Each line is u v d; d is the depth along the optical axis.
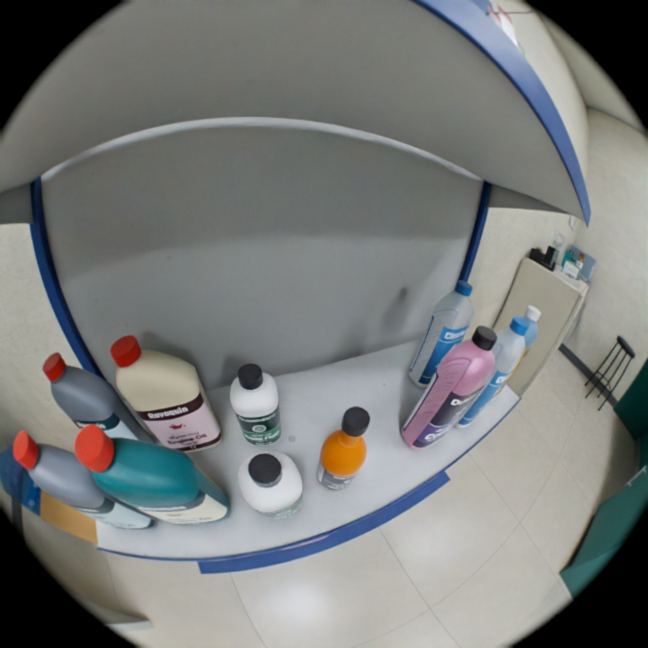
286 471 0.206
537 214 0.688
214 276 0.338
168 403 0.236
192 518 0.181
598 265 1.059
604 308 1.051
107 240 0.224
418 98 0.118
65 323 0.222
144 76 0.053
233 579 0.397
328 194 0.336
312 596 0.383
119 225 0.224
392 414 0.426
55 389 0.141
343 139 0.289
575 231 1.197
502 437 0.938
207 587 0.335
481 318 0.898
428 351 0.439
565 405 1.045
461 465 0.839
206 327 0.379
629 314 0.725
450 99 0.101
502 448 0.879
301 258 0.383
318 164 0.301
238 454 0.330
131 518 0.141
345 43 0.060
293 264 0.383
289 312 0.435
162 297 0.315
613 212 0.695
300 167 0.295
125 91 0.058
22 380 0.204
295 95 0.147
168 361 0.244
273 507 0.180
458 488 0.741
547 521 0.424
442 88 0.088
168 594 0.237
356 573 0.470
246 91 0.128
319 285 0.428
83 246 0.204
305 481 0.306
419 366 0.469
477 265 0.663
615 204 0.633
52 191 0.124
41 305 0.205
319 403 0.440
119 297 0.277
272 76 0.104
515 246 0.723
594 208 0.922
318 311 0.461
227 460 0.317
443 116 0.140
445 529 0.587
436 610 0.264
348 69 0.092
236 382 0.301
